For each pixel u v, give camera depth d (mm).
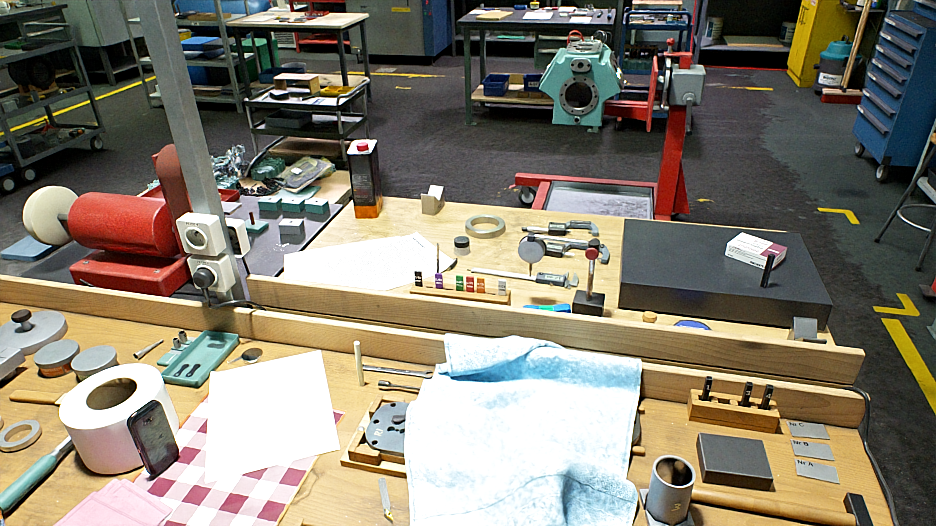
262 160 4008
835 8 5594
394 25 6972
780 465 979
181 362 1230
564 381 1136
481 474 927
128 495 951
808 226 3491
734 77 6372
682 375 1072
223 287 1224
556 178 3670
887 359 2486
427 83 6449
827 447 1005
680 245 1381
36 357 1200
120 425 953
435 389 1107
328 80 5652
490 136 4951
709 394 1066
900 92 3707
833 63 5519
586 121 2860
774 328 1223
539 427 1030
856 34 5289
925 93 3622
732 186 3994
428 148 4743
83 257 1621
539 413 1055
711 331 1106
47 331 1301
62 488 973
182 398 1145
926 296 2804
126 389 1051
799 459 985
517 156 4551
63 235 1532
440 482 933
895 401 2281
